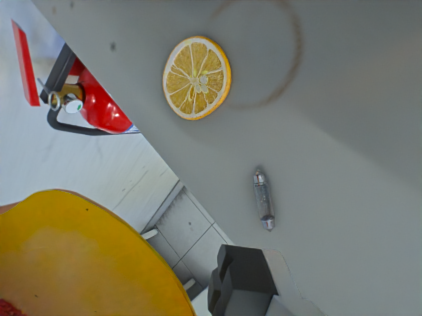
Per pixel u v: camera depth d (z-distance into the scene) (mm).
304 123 140
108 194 953
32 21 411
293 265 153
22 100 491
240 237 169
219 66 158
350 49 125
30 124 539
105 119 462
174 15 173
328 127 134
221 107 164
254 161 158
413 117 116
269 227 150
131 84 202
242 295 54
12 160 572
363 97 125
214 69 161
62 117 580
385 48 118
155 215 1419
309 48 134
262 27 145
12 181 614
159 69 186
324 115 134
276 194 153
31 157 601
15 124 517
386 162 123
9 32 401
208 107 165
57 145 628
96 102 450
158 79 187
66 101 410
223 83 158
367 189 129
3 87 452
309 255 148
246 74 153
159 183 1181
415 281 123
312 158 140
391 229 125
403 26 113
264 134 152
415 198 119
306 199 145
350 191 133
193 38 164
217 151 170
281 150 148
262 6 143
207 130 172
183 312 50
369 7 119
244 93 155
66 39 237
